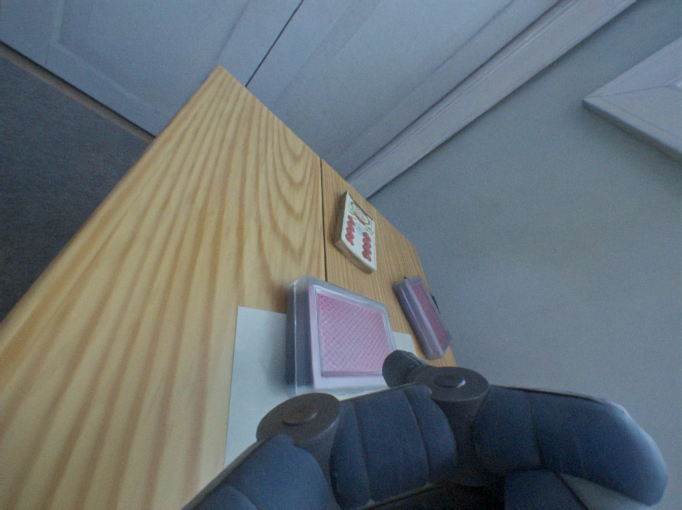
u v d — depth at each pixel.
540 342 0.377
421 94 0.623
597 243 0.380
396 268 0.341
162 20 0.469
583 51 0.531
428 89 0.616
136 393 0.081
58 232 0.415
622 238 0.363
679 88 0.383
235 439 0.096
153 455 0.077
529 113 0.558
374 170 0.753
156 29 0.479
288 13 0.479
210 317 0.111
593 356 0.334
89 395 0.073
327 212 0.254
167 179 0.127
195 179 0.141
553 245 0.419
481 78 0.581
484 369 0.412
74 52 0.498
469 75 0.608
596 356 0.332
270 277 0.151
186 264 0.114
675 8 0.444
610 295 0.347
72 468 0.065
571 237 0.406
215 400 0.097
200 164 0.149
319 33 0.507
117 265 0.093
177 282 0.107
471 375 0.053
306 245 0.197
